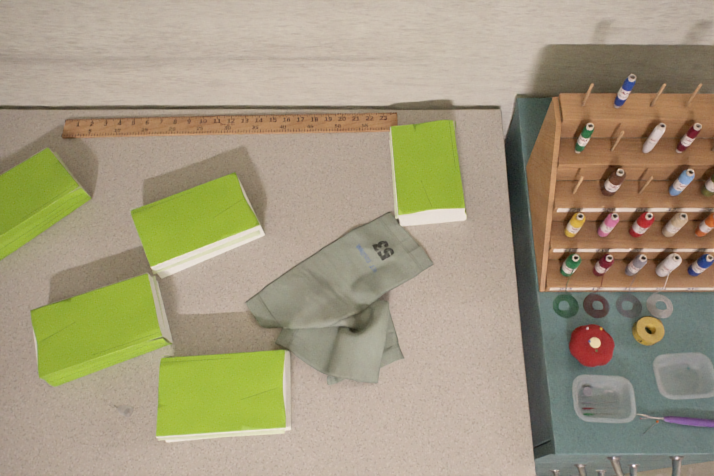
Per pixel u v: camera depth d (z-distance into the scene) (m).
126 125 0.992
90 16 0.839
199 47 0.898
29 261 0.891
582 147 0.757
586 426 0.763
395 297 0.869
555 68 0.944
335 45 0.895
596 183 0.801
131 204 0.933
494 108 1.038
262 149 0.978
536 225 0.857
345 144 0.984
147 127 0.990
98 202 0.935
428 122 0.950
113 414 0.796
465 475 0.766
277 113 1.010
